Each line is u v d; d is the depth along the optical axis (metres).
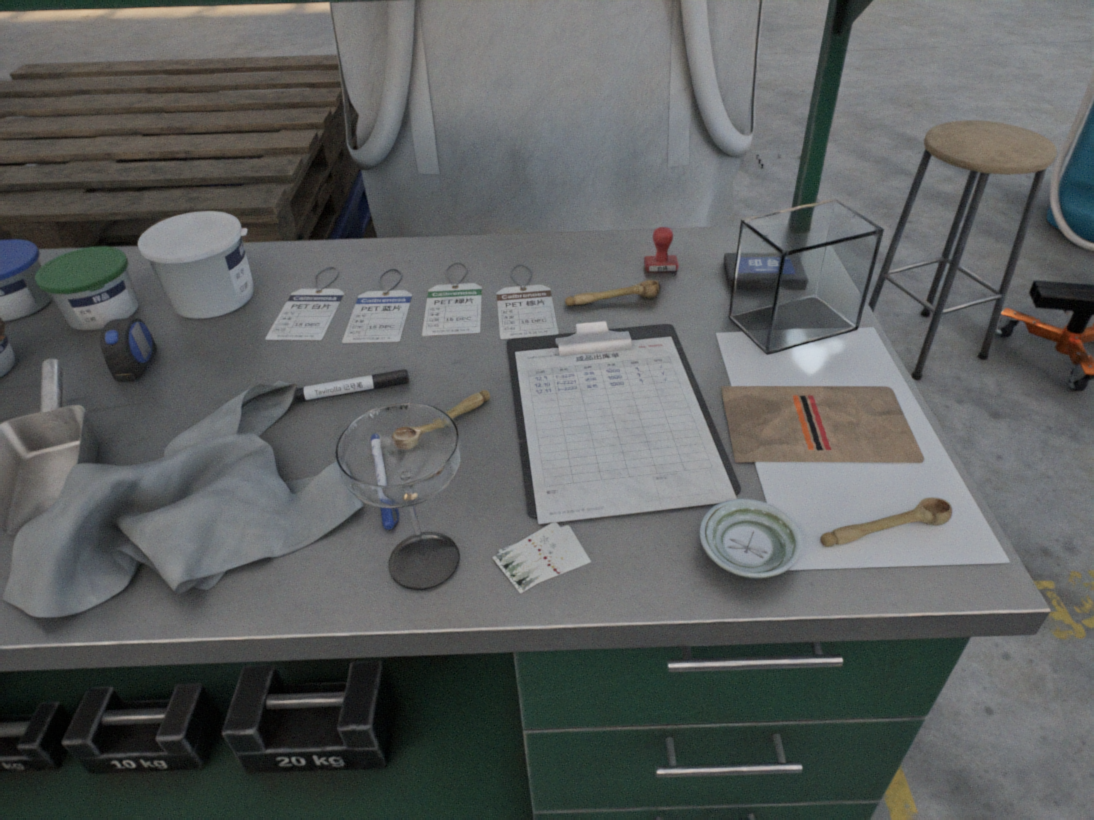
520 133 1.691
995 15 5.165
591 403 0.934
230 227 1.092
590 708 0.876
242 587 0.745
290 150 1.952
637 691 0.854
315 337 1.061
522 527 0.793
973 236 2.921
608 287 1.141
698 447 0.871
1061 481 1.959
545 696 0.857
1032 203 2.034
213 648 0.711
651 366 0.987
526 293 1.133
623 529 0.787
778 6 5.504
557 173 1.740
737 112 1.700
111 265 1.078
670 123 1.683
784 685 0.853
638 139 1.703
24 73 2.459
